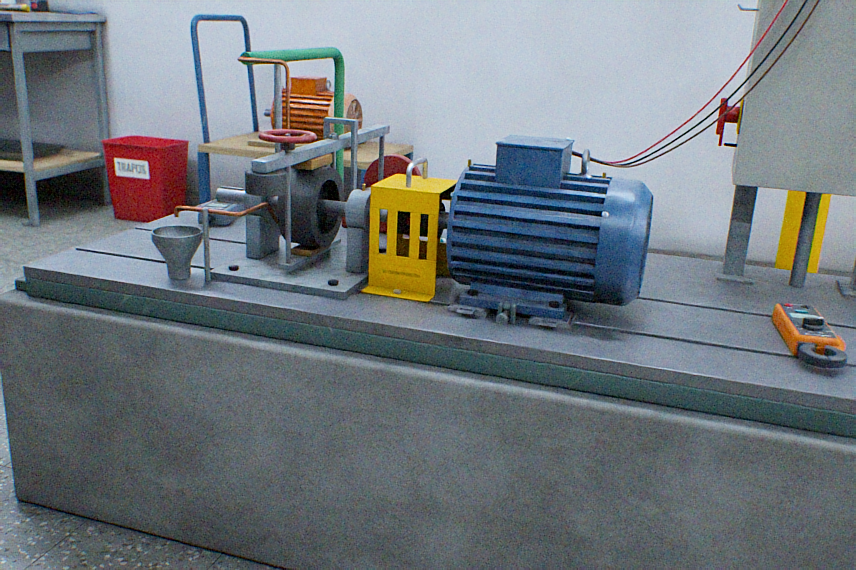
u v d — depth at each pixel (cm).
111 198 420.2
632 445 125.8
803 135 151.4
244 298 145.4
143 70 398.0
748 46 313.7
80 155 407.8
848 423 117.9
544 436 130.0
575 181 140.2
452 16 345.2
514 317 138.9
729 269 169.8
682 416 123.0
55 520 166.4
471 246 142.6
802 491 119.6
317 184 153.9
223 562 156.2
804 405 119.3
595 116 338.3
